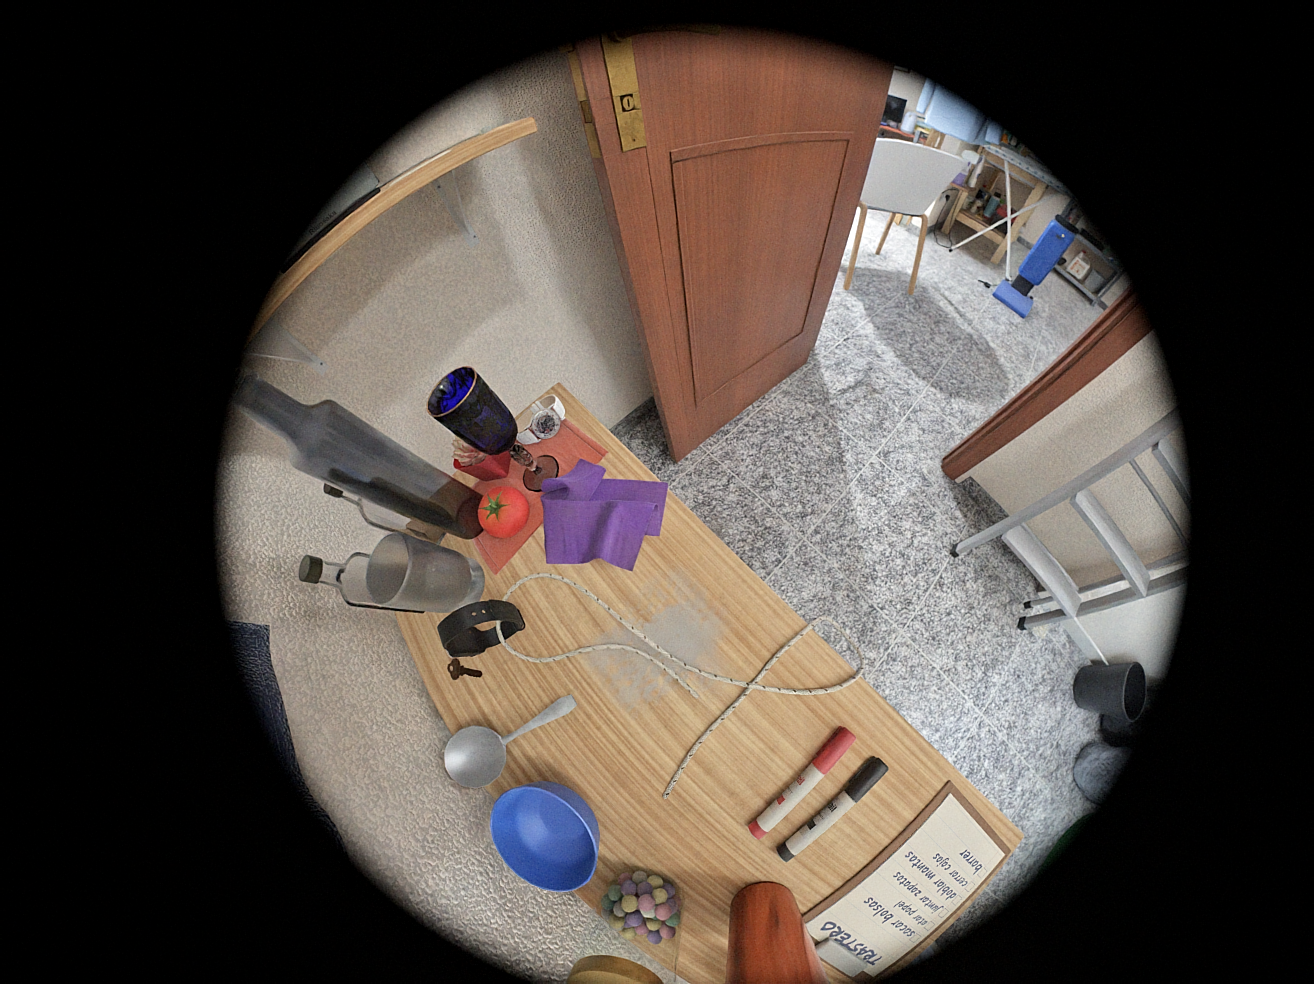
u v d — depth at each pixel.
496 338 0.543
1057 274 1.734
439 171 0.150
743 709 0.255
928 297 1.409
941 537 0.948
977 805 0.197
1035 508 0.601
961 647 0.821
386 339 0.369
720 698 0.260
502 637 0.278
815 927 0.166
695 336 0.652
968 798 0.202
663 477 1.069
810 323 0.969
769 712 0.253
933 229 1.754
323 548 0.251
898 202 0.965
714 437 1.113
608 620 0.287
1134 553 0.416
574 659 0.275
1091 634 0.689
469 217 0.334
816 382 1.184
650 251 0.413
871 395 1.156
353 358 0.339
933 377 1.189
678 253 0.449
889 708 0.245
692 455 1.092
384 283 0.307
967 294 1.445
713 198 0.393
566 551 0.307
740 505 1.022
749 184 0.403
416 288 0.354
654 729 0.252
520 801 0.211
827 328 1.299
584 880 0.165
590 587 0.298
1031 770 0.634
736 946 0.127
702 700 0.260
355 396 0.380
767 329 0.825
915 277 1.320
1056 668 0.745
